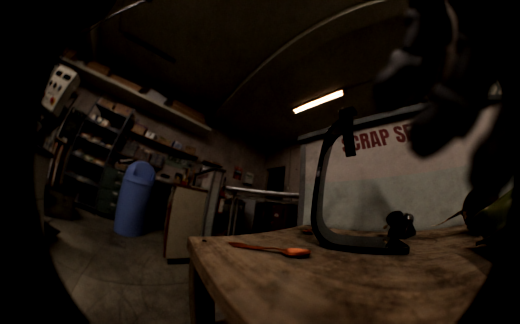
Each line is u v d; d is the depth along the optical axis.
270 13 0.788
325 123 2.678
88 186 0.668
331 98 1.880
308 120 2.683
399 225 0.148
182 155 2.224
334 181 0.377
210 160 2.643
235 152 3.395
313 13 0.727
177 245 0.824
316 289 0.061
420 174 0.195
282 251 0.126
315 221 0.181
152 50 0.916
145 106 1.488
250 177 3.551
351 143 0.268
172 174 2.030
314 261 0.109
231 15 0.789
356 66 1.243
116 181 0.954
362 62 1.150
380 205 0.256
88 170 0.691
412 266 0.053
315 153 0.464
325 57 1.256
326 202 0.372
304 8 0.688
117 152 1.185
